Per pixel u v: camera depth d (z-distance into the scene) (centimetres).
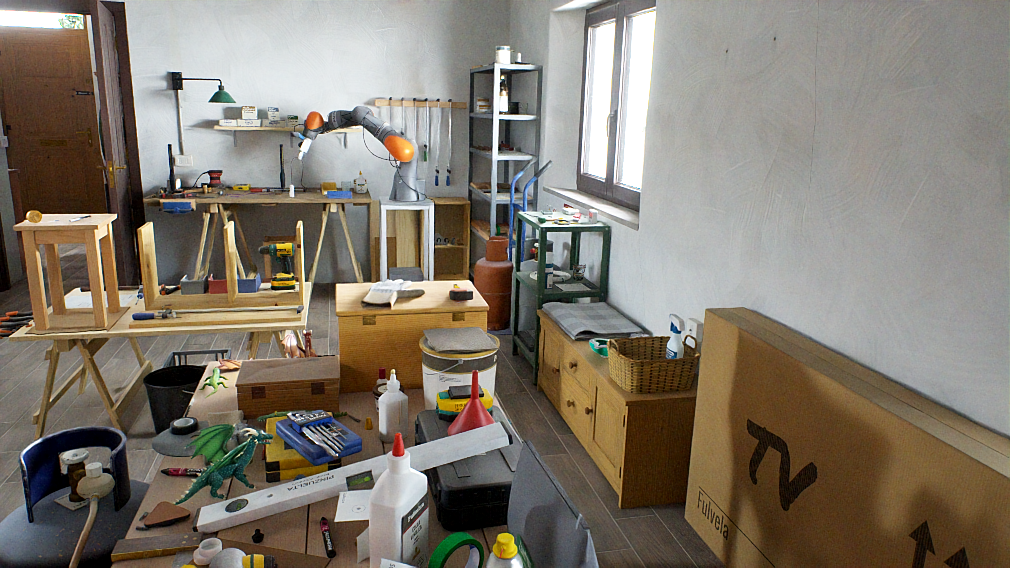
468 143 591.6
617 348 265.7
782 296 232.6
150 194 545.2
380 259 543.3
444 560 110.2
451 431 147.9
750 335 219.2
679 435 268.5
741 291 255.8
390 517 108.4
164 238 555.3
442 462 135.9
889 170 185.9
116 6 508.6
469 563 117.1
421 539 116.3
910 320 180.0
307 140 525.3
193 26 524.4
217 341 442.3
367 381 191.8
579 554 100.4
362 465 136.6
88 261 291.0
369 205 584.2
